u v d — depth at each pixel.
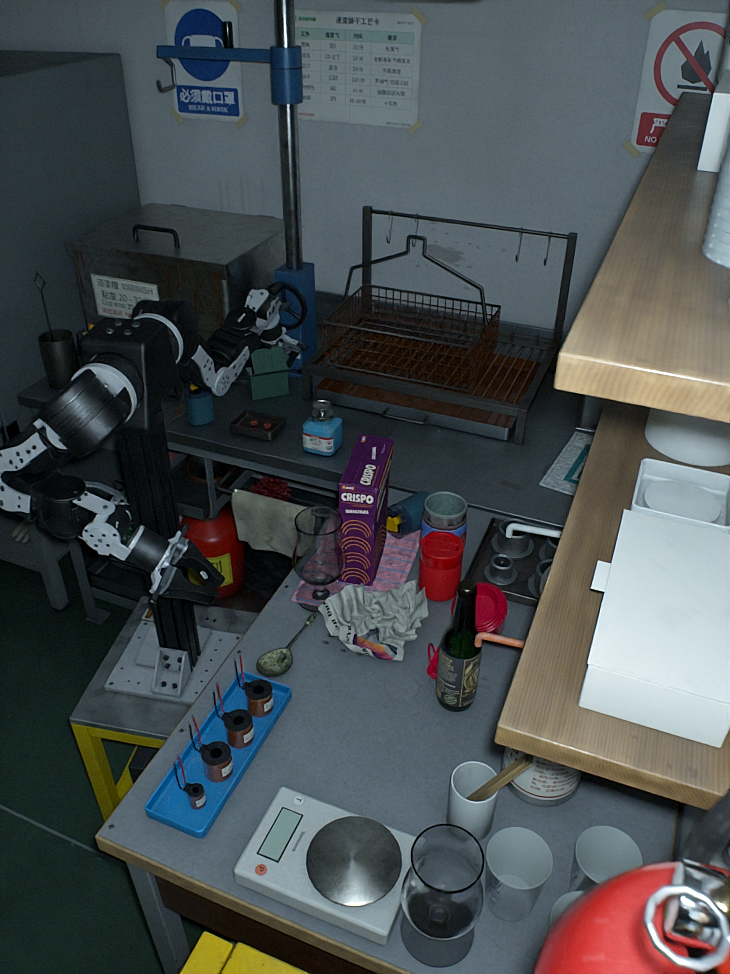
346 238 2.155
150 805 1.023
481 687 1.206
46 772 1.980
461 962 0.874
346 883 0.901
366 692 1.197
